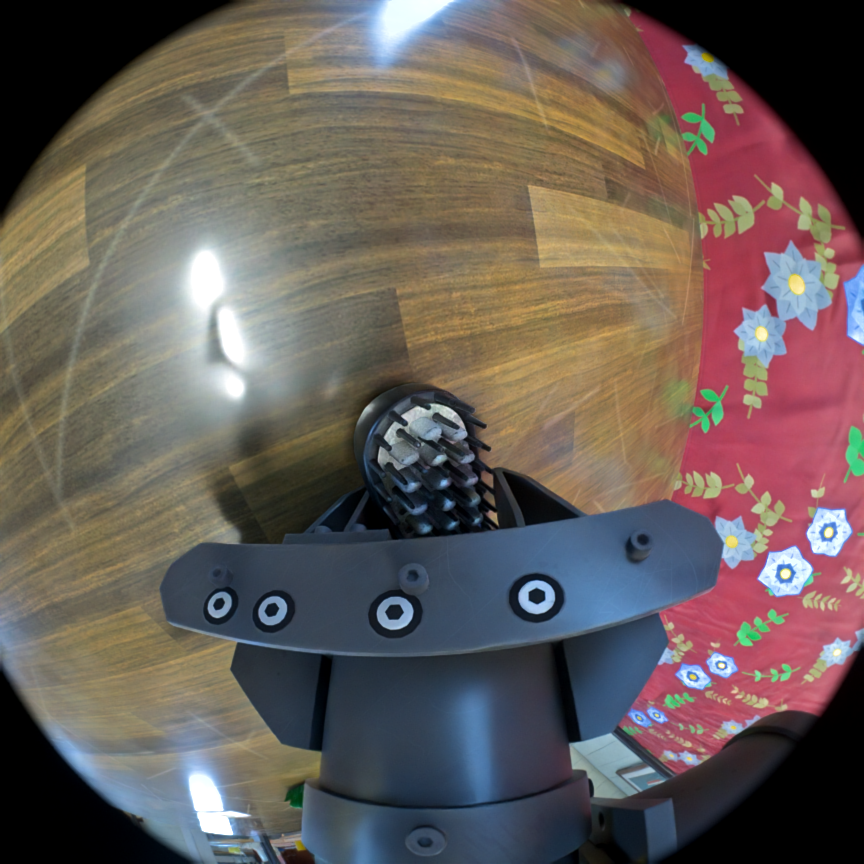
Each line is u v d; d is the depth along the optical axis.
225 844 0.618
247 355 0.093
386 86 0.071
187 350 0.082
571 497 0.220
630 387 0.215
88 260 0.051
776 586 0.235
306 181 0.079
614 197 0.144
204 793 0.162
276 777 0.200
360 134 0.078
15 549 0.051
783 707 0.158
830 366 0.136
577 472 0.212
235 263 0.080
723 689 0.310
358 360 0.112
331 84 0.063
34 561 0.058
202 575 0.052
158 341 0.075
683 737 0.395
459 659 0.050
